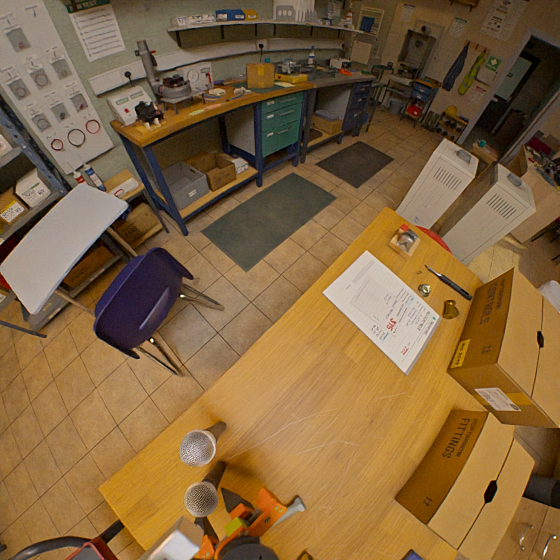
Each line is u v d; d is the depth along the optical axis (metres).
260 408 0.404
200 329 1.291
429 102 2.843
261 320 1.332
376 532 0.278
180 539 0.097
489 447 0.259
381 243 0.609
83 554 0.222
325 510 0.307
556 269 1.647
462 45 1.815
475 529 0.191
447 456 0.298
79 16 0.482
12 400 0.938
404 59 2.483
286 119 1.491
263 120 1.346
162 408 1.061
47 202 0.780
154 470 0.330
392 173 2.166
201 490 0.217
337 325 0.490
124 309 0.577
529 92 2.581
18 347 1.120
